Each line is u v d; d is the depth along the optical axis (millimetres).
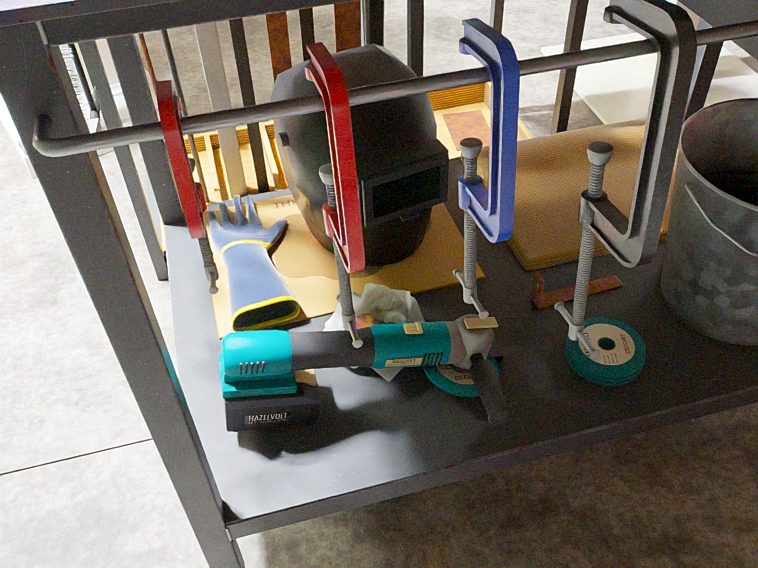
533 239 1269
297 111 505
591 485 1181
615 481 1185
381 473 967
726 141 1118
